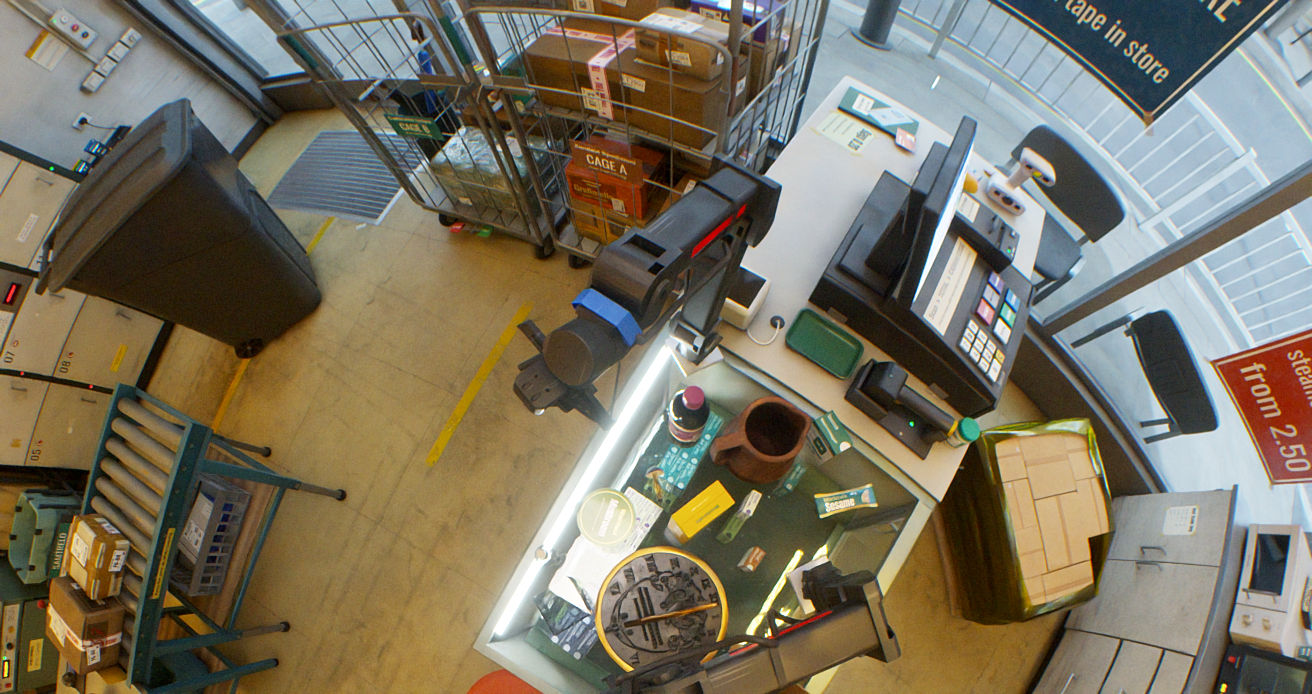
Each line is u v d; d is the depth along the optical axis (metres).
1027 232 0.528
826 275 0.643
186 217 0.879
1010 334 0.556
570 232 1.372
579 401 0.560
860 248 0.601
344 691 2.115
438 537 1.897
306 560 2.022
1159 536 0.900
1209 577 0.629
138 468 1.149
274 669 2.166
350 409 1.846
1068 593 1.085
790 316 0.761
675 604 0.919
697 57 0.443
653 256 0.376
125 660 1.351
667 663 0.537
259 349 1.831
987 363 0.580
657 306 0.414
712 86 0.513
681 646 0.935
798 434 0.682
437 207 1.377
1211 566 0.620
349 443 1.878
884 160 0.588
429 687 2.034
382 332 1.751
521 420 1.744
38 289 0.754
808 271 0.727
